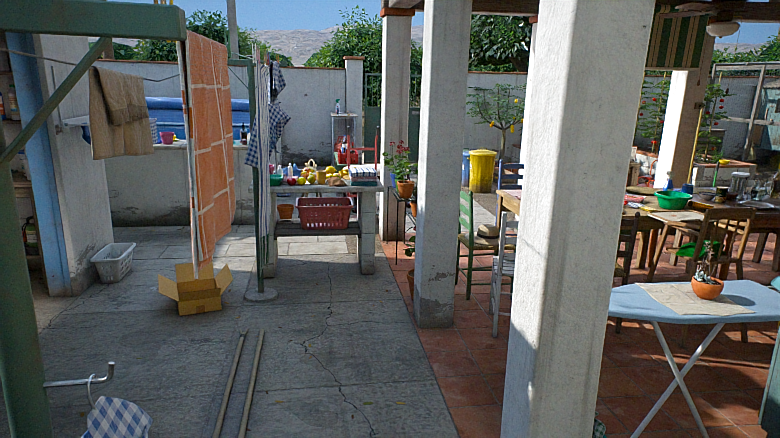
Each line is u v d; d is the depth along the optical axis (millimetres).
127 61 9014
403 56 5111
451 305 3665
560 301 1704
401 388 2962
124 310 3840
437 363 3228
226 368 3122
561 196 1608
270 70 2888
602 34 1495
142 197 5788
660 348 3497
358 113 9791
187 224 5938
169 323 3657
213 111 1099
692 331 3749
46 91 3677
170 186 5802
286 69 9444
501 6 5153
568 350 1759
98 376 3023
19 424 762
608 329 3736
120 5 646
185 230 5768
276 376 3050
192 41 922
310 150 9887
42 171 3801
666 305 2053
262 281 4082
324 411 2746
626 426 2704
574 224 1639
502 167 5521
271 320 3731
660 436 2639
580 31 1483
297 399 2841
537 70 1691
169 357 3229
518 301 1878
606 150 1591
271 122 2876
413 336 3551
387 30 5025
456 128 3337
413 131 10104
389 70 5126
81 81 4188
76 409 2735
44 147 3751
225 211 1156
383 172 5388
